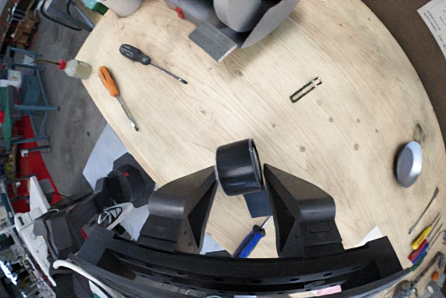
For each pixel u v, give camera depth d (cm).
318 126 26.7
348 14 22.0
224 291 6.1
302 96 26.2
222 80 28.2
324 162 27.2
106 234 6.1
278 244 9.2
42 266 41.8
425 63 16.0
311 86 26.0
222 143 29.6
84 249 5.1
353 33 22.7
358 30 22.3
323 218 6.3
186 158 30.9
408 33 15.7
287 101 27.0
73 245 11.9
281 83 26.7
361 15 21.3
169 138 31.0
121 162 54.0
